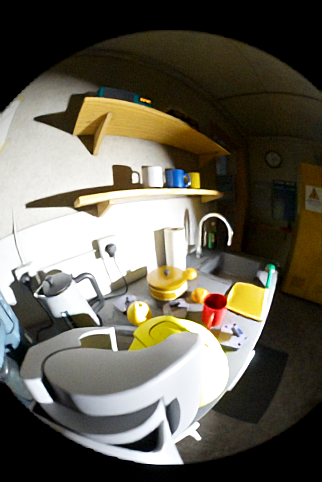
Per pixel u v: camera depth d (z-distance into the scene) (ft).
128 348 1.038
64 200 1.206
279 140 3.685
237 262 2.812
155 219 2.220
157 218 2.245
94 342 0.260
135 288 1.988
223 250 3.157
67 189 1.194
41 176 0.889
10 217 0.695
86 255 1.534
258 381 1.788
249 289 1.716
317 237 3.101
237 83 1.300
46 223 1.073
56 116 0.640
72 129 0.917
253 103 2.014
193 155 2.553
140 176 1.865
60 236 1.237
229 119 3.373
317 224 2.995
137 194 1.146
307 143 2.532
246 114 2.850
